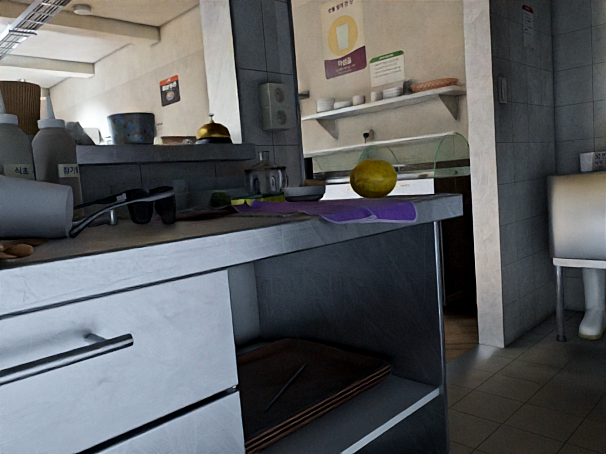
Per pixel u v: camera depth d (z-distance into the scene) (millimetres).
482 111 2351
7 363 410
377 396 933
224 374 563
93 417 460
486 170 2372
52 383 435
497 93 2346
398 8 3509
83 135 1058
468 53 2364
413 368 987
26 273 392
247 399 919
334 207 700
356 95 3863
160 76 5850
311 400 894
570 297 2938
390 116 3667
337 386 944
